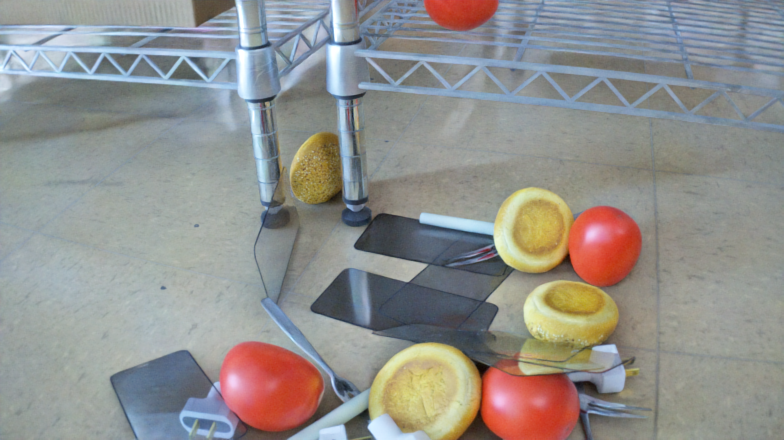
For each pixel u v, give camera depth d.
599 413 0.421
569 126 0.845
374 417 0.415
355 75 0.583
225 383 0.410
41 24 0.738
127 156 0.817
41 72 0.675
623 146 0.789
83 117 0.940
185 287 0.577
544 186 0.712
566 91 0.951
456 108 0.908
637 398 0.436
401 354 0.433
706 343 0.477
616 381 0.433
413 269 0.593
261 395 0.398
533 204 0.576
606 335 0.466
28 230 0.664
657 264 0.576
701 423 0.406
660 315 0.514
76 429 0.423
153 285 0.580
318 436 0.416
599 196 0.688
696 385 0.439
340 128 0.615
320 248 0.627
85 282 0.583
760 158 0.745
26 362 0.482
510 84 0.981
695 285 0.544
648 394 0.438
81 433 0.420
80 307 0.549
